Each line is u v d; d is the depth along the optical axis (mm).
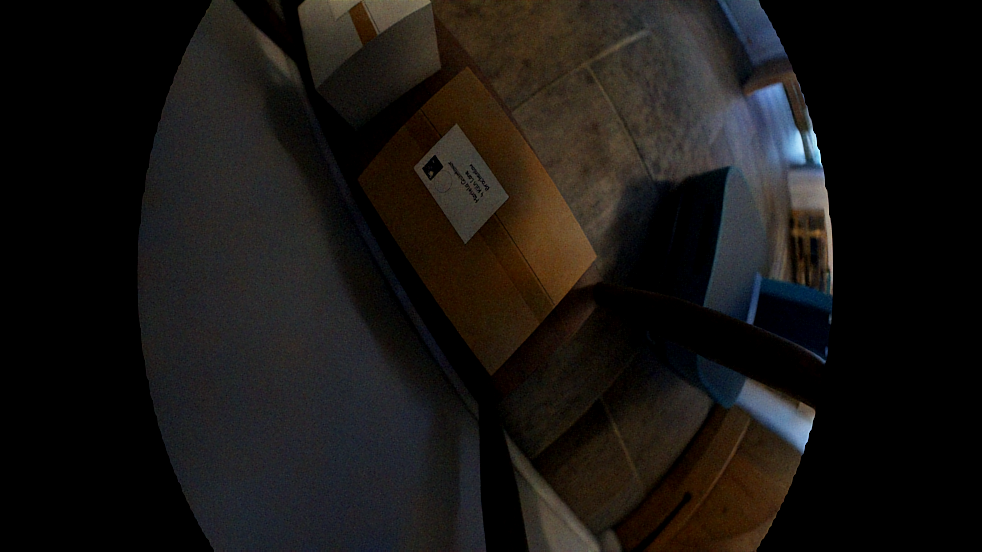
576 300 391
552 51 521
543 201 291
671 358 424
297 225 252
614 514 652
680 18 528
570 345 577
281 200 233
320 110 335
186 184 68
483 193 284
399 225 281
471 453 381
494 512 178
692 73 550
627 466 631
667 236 483
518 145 284
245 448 73
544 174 288
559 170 545
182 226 63
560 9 510
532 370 394
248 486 60
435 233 285
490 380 390
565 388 585
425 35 258
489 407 348
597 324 579
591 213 558
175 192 52
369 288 384
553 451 599
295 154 313
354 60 217
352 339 266
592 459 614
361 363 258
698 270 357
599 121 543
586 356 583
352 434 181
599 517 645
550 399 585
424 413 328
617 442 617
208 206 101
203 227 91
